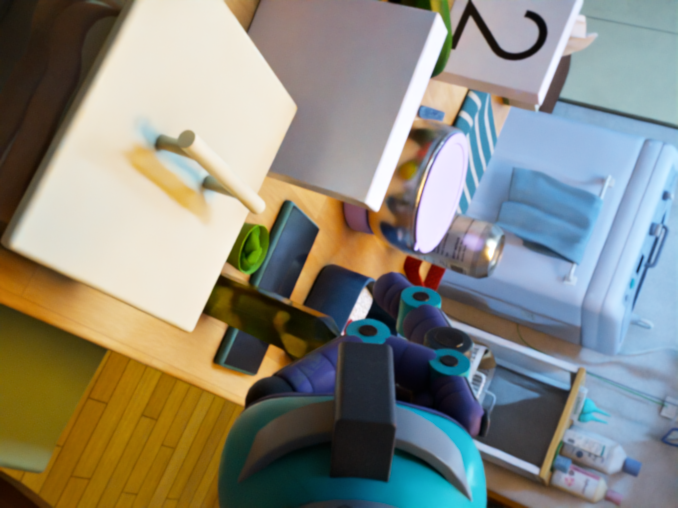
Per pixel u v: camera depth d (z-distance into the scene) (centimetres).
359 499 18.2
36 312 43.5
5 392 78.6
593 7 319.7
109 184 33.7
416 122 74.8
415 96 48.7
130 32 31.9
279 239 64.3
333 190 48.0
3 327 75.5
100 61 31.4
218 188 39.5
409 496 18.6
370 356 19.8
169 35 34.0
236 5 50.6
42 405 84.2
